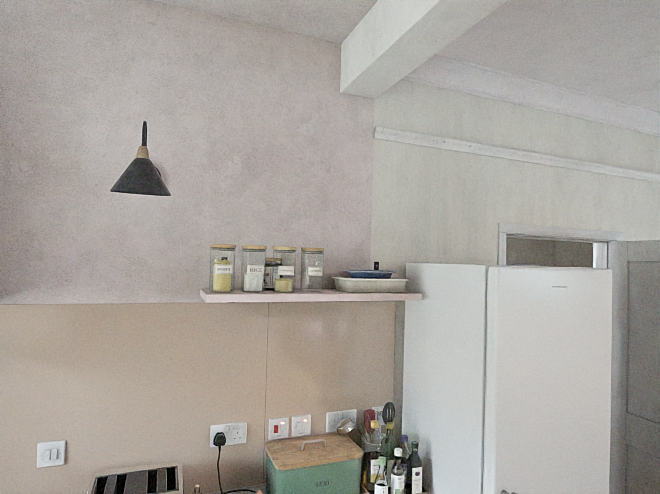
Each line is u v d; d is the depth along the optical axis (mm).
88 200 1522
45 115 1477
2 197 1425
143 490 1323
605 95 2382
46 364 1459
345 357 1881
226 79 1715
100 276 1532
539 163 2338
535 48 1892
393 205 1994
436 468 1681
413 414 1849
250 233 1739
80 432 1493
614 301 2516
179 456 1615
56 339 1472
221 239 1695
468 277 1551
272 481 1587
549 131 2383
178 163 1640
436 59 1999
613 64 2013
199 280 1661
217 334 1677
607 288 1618
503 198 2246
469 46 1895
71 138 1505
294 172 1815
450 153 2123
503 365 1418
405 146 2025
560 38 1800
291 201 1807
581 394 1555
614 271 2523
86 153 1522
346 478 1618
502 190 2244
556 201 2392
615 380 2489
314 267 1631
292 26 1776
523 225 2278
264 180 1765
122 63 1572
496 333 1414
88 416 1503
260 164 1760
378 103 1975
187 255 1646
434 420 1707
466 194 2155
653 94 2343
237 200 1722
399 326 1993
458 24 1327
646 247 2351
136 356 1566
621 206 2601
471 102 2179
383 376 1950
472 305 1524
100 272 1532
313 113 1853
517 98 2269
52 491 1457
